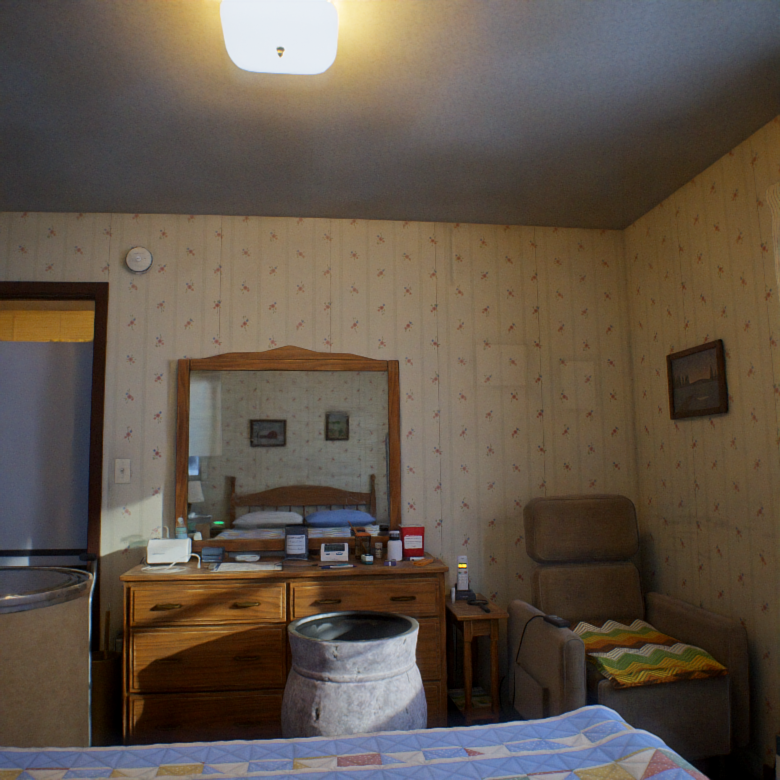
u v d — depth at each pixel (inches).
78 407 124.16
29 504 120.82
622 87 81.27
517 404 126.15
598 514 112.40
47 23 66.82
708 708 85.93
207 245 121.77
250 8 59.61
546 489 125.02
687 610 100.75
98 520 113.22
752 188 93.19
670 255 115.64
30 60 73.07
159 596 96.26
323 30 62.79
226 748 49.79
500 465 124.36
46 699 60.90
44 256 117.60
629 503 114.17
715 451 102.71
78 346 125.42
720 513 101.23
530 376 127.13
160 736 93.99
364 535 111.30
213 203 116.95
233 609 97.45
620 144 96.46
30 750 48.52
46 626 61.63
